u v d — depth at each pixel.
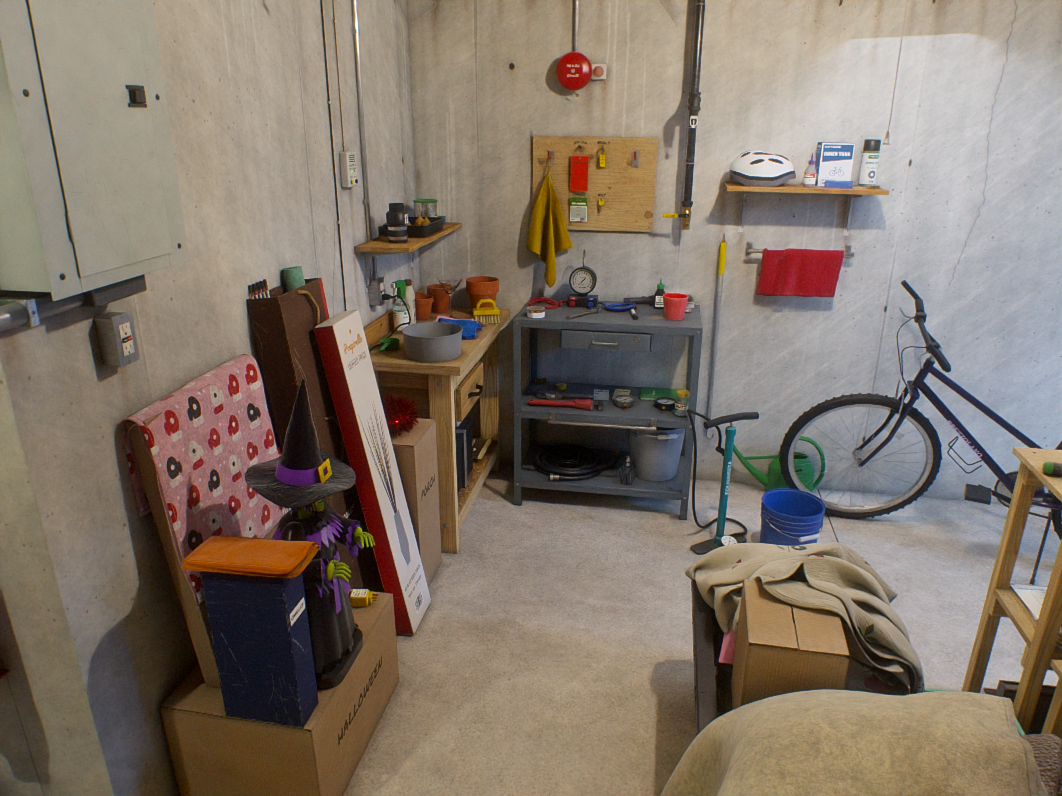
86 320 1.530
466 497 3.190
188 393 1.801
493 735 2.176
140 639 1.759
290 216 2.341
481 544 3.160
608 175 3.296
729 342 3.472
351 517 2.492
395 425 2.634
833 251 3.181
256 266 2.165
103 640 1.635
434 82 3.309
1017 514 2.054
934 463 3.111
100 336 1.562
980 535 3.227
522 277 3.541
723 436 3.633
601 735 2.177
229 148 1.990
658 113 3.192
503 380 3.736
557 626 2.649
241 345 2.115
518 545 3.153
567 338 3.151
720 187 3.249
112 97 1.383
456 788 2.000
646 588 2.865
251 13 2.045
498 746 2.137
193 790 1.909
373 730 2.175
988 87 2.940
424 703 2.295
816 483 3.529
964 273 3.191
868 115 3.051
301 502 1.707
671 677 2.406
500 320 3.391
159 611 1.824
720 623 1.949
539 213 3.337
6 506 1.449
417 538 2.711
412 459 2.603
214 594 1.671
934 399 2.944
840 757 1.185
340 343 2.277
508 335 3.651
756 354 3.469
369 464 2.387
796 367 3.457
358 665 2.030
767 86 3.082
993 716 1.216
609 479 3.442
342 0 2.591
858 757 1.175
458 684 2.374
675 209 3.314
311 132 2.438
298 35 2.309
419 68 3.300
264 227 2.194
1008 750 1.117
